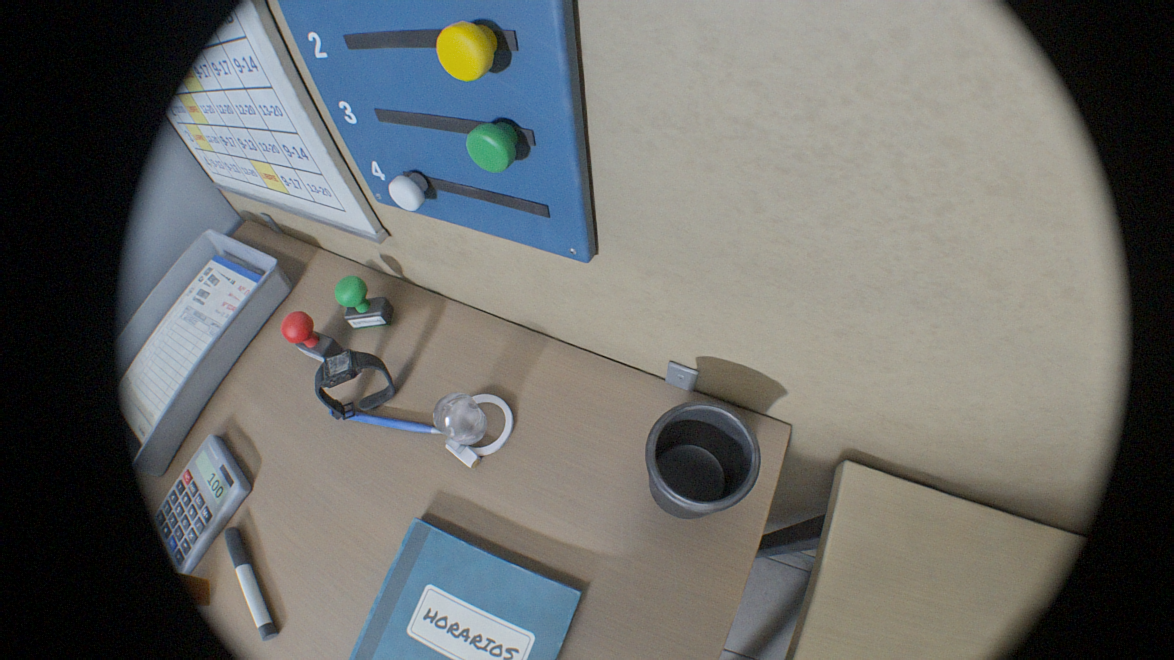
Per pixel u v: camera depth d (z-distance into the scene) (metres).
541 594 0.301
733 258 0.253
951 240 0.175
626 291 0.329
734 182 0.208
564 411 0.405
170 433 0.353
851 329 0.258
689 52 0.161
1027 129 0.118
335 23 0.187
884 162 0.163
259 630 0.264
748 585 0.926
